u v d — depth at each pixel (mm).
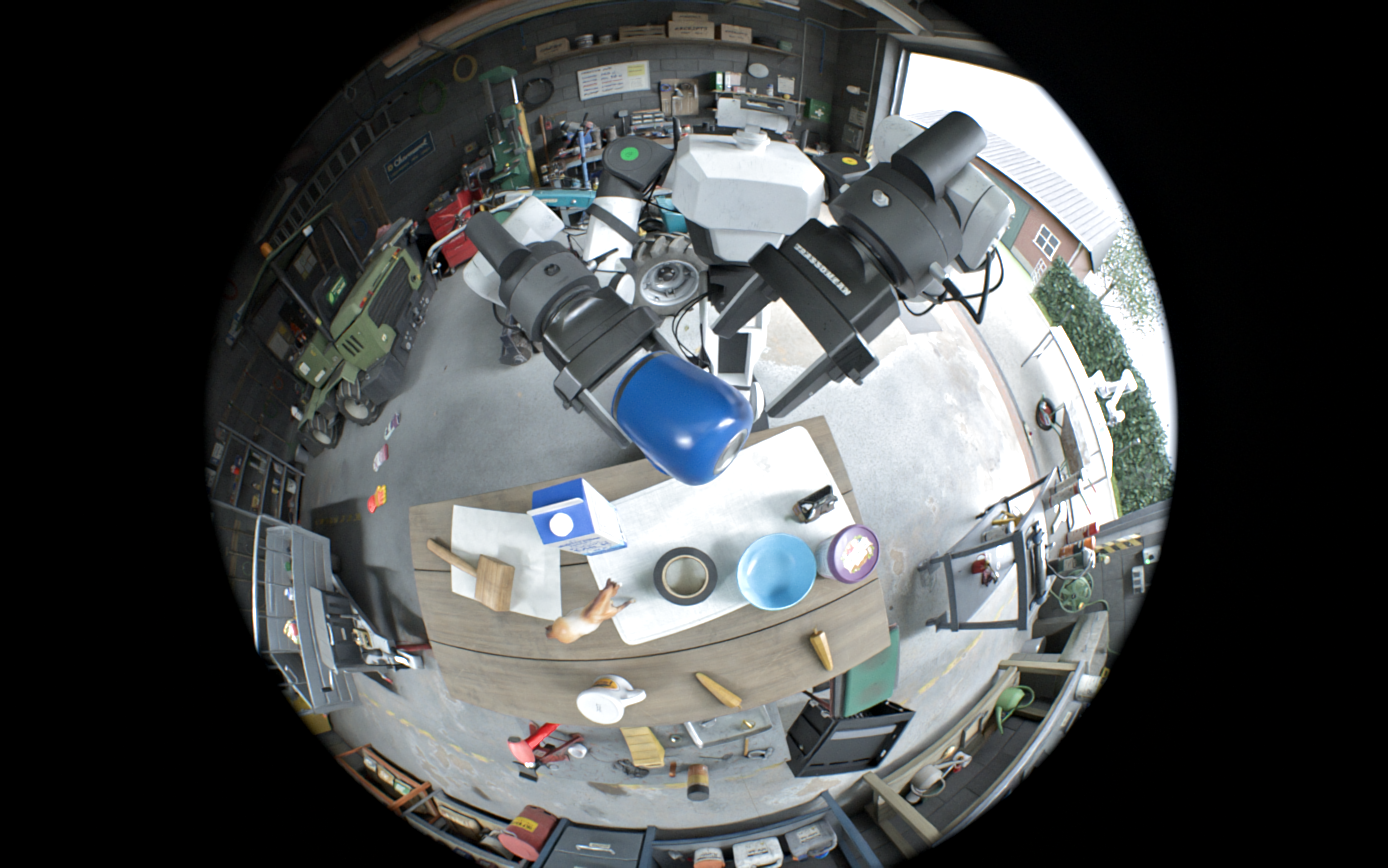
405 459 1516
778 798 542
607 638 517
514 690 422
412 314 1694
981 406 1649
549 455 1543
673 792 633
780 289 190
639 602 553
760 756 499
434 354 1919
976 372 1795
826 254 169
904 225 118
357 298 941
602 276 490
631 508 639
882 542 1311
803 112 1988
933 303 288
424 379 1811
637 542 608
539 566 579
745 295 222
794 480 659
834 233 158
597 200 435
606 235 463
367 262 1248
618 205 436
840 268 164
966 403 1659
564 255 256
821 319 174
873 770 524
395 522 1306
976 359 1862
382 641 546
